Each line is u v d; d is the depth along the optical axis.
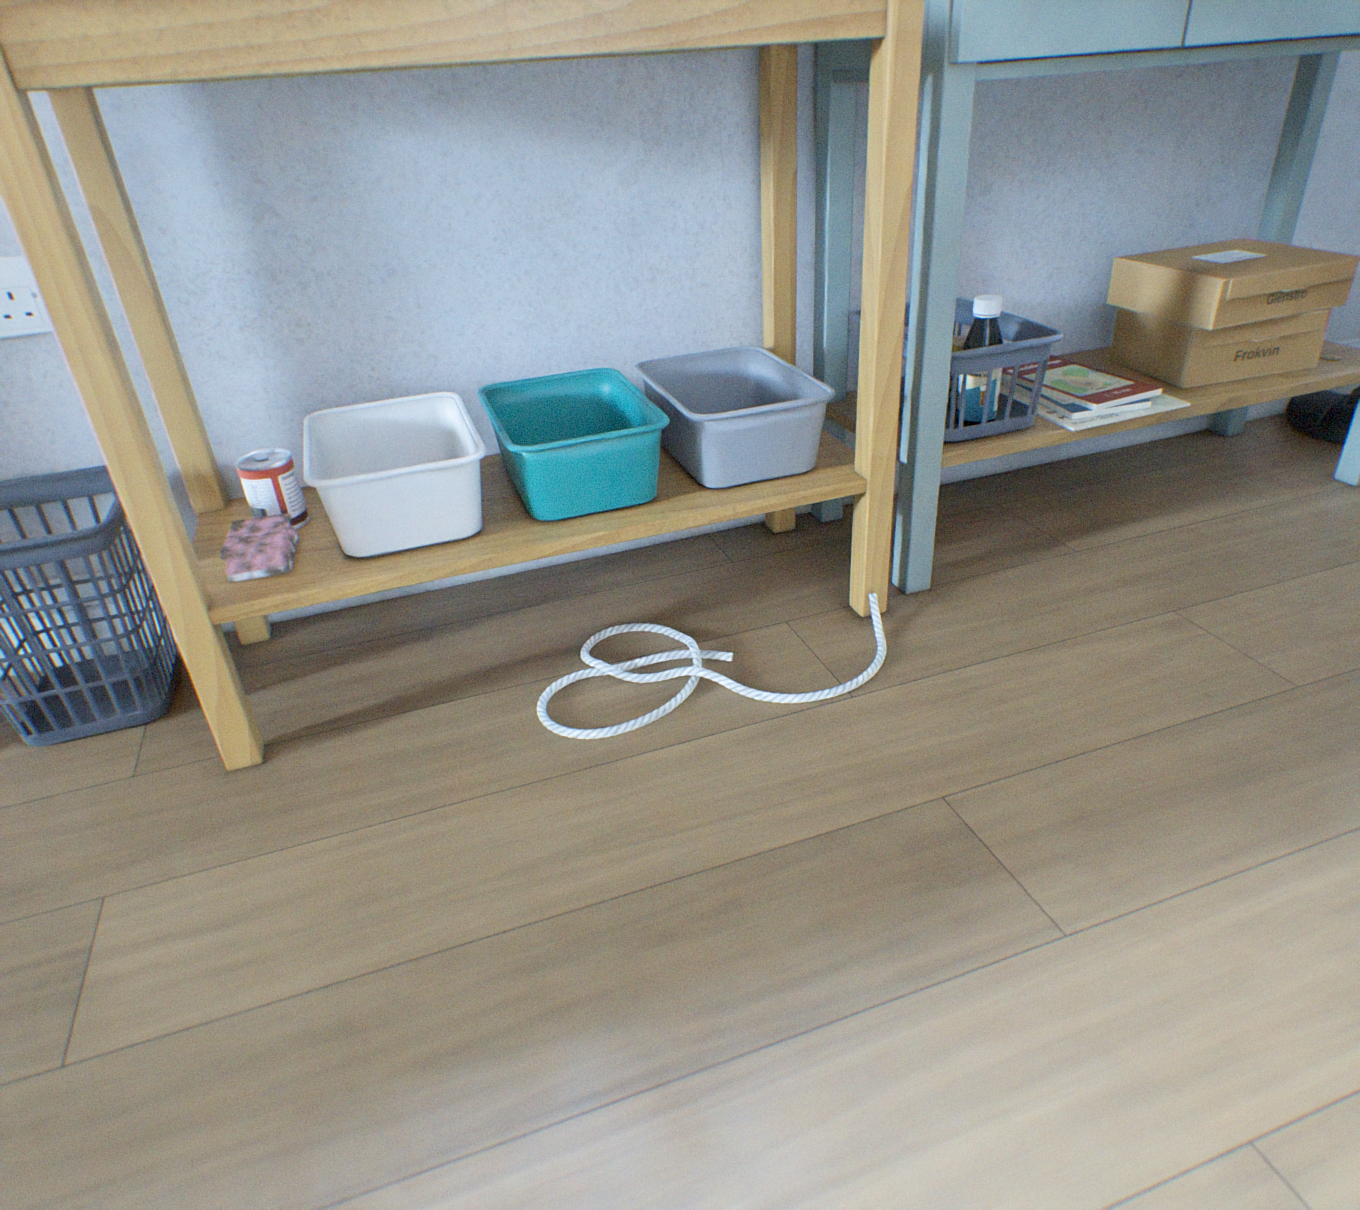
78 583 1.195
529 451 1.035
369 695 1.170
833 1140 0.660
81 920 0.876
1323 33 1.095
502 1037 0.746
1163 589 1.283
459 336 1.261
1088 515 1.493
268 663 1.247
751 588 1.351
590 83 1.173
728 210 1.303
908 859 0.884
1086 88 1.397
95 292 0.819
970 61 0.971
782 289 1.312
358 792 1.012
